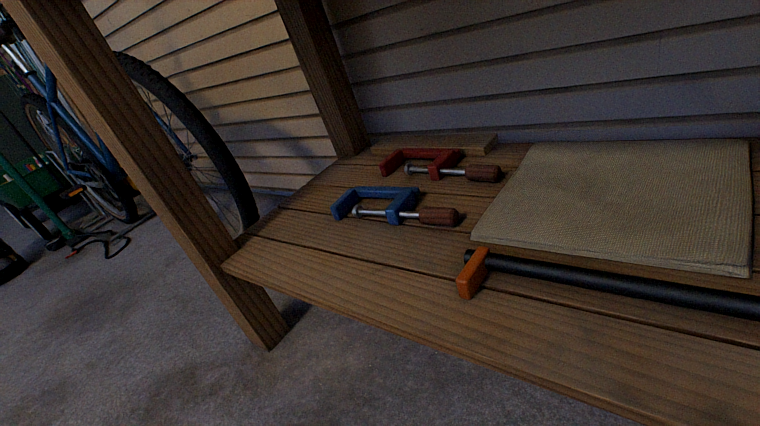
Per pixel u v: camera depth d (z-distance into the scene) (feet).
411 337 1.539
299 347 2.763
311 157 4.330
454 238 1.910
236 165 3.090
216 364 2.894
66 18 1.745
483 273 1.599
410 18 2.689
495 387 2.065
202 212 2.319
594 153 2.056
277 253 2.338
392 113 3.287
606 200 1.743
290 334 2.903
